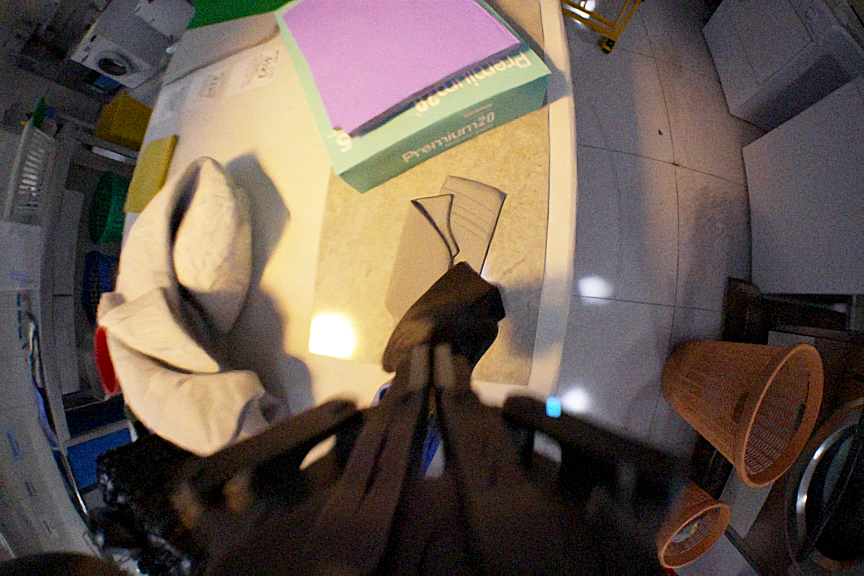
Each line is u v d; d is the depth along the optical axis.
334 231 0.313
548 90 0.273
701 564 0.623
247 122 0.350
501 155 0.280
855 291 0.268
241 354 0.340
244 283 0.321
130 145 1.158
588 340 1.032
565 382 1.045
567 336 1.050
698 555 0.509
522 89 0.227
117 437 1.027
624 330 1.003
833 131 0.280
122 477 0.224
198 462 0.053
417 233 0.285
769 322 0.701
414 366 0.112
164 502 0.234
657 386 0.962
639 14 0.960
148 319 0.229
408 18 0.220
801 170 0.490
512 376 0.274
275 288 0.329
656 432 0.949
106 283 1.004
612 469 0.054
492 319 0.270
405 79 0.219
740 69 0.678
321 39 0.238
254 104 0.349
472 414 0.080
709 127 0.907
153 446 0.317
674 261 0.961
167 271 0.261
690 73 0.915
